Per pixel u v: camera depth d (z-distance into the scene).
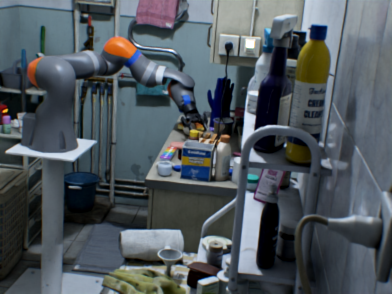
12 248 3.415
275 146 1.264
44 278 3.136
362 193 0.917
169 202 2.571
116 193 4.461
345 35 1.253
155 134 4.297
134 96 4.232
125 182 4.428
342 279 1.020
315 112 1.174
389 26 0.860
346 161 1.080
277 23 1.197
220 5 2.557
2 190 3.175
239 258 1.341
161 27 3.963
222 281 1.534
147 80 3.139
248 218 1.557
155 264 1.892
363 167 0.928
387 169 0.779
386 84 0.835
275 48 1.233
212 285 1.511
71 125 2.928
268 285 1.725
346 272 0.986
